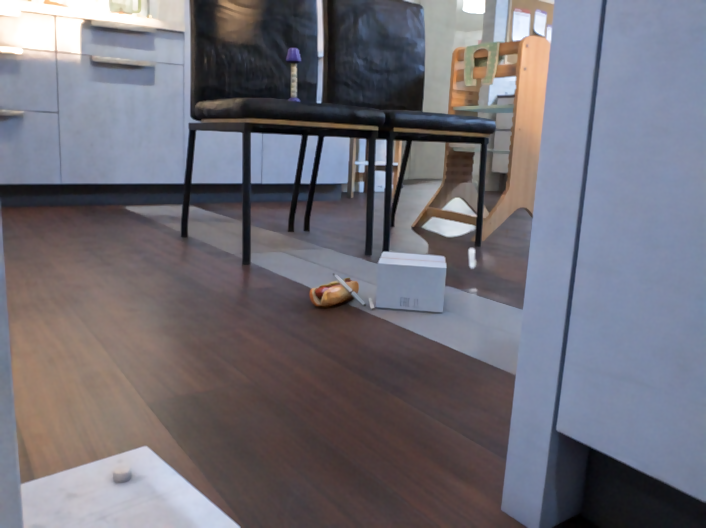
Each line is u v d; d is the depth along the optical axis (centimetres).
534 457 58.3
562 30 52.3
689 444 45.7
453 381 96.6
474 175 537.7
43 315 120.3
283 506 61.4
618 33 48.0
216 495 62.8
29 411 79.1
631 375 49.3
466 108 264.5
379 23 233.1
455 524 59.8
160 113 306.6
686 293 45.2
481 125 217.3
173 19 316.6
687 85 43.9
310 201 244.2
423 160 678.0
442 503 63.2
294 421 80.3
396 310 136.5
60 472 63.0
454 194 281.9
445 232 264.2
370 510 61.5
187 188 213.4
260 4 205.1
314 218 290.5
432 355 108.2
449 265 191.1
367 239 200.7
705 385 44.5
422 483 66.9
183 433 75.5
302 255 196.2
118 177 301.0
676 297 45.8
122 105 295.6
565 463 58.9
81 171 290.9
